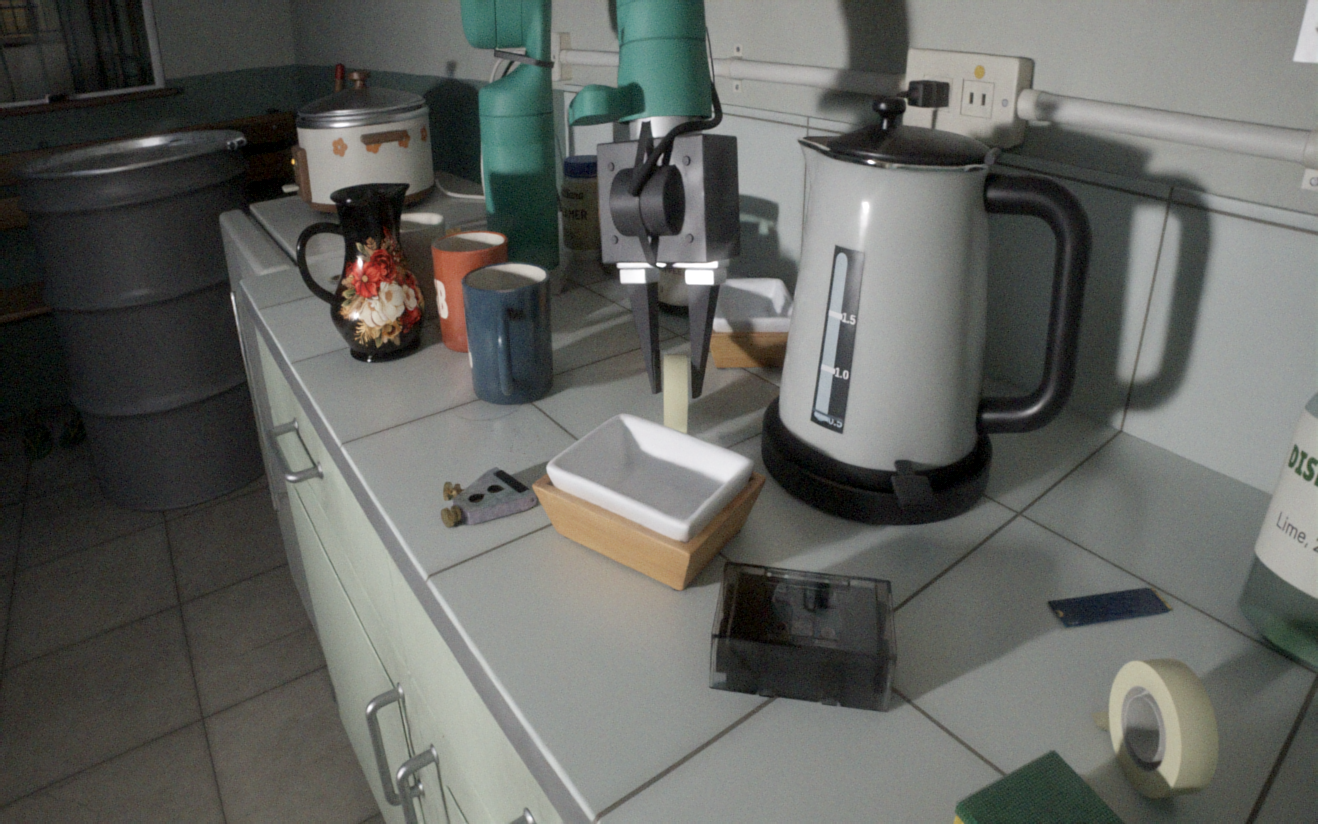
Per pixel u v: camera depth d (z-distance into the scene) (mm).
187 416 2014
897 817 325
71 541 1927
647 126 574
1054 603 440
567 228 1055
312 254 1131
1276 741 343
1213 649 401
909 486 482
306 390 720
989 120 651
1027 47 631
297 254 719
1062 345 479
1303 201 487
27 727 1382
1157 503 530
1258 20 484
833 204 497
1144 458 587
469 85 1578
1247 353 529
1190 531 499
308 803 1274
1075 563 475
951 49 693
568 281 986
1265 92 491
